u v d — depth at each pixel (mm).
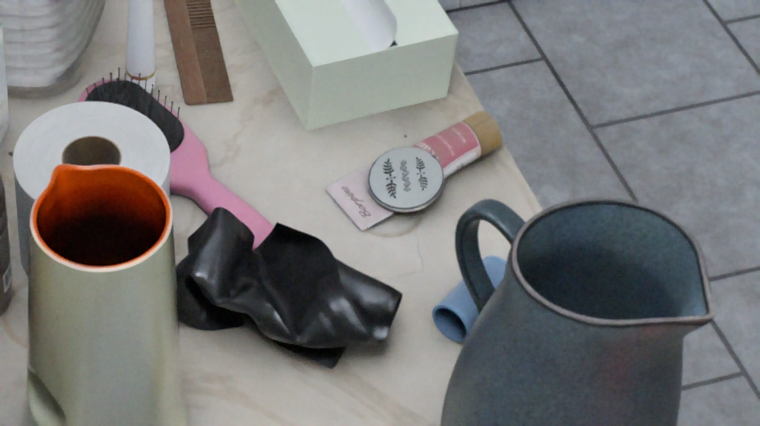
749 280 2328
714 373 2218
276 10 1341
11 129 1334
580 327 906
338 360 1180
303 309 1163
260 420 1146
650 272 989
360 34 1313
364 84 1321
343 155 1319
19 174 1166
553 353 931
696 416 2169
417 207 1261
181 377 1098
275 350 1187
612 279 1024
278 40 1353
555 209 975
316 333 1152
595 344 910
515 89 2583
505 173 1308
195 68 1380
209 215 1265
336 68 1297
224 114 1349
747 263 2349
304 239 1193
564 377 937
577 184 2448
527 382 955
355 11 1351
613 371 926
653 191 2441
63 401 1053
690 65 2626
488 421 990
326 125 1341
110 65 1387
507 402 972
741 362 2231
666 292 979
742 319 2280
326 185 1297
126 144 1187
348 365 1179
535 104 2561
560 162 2478
